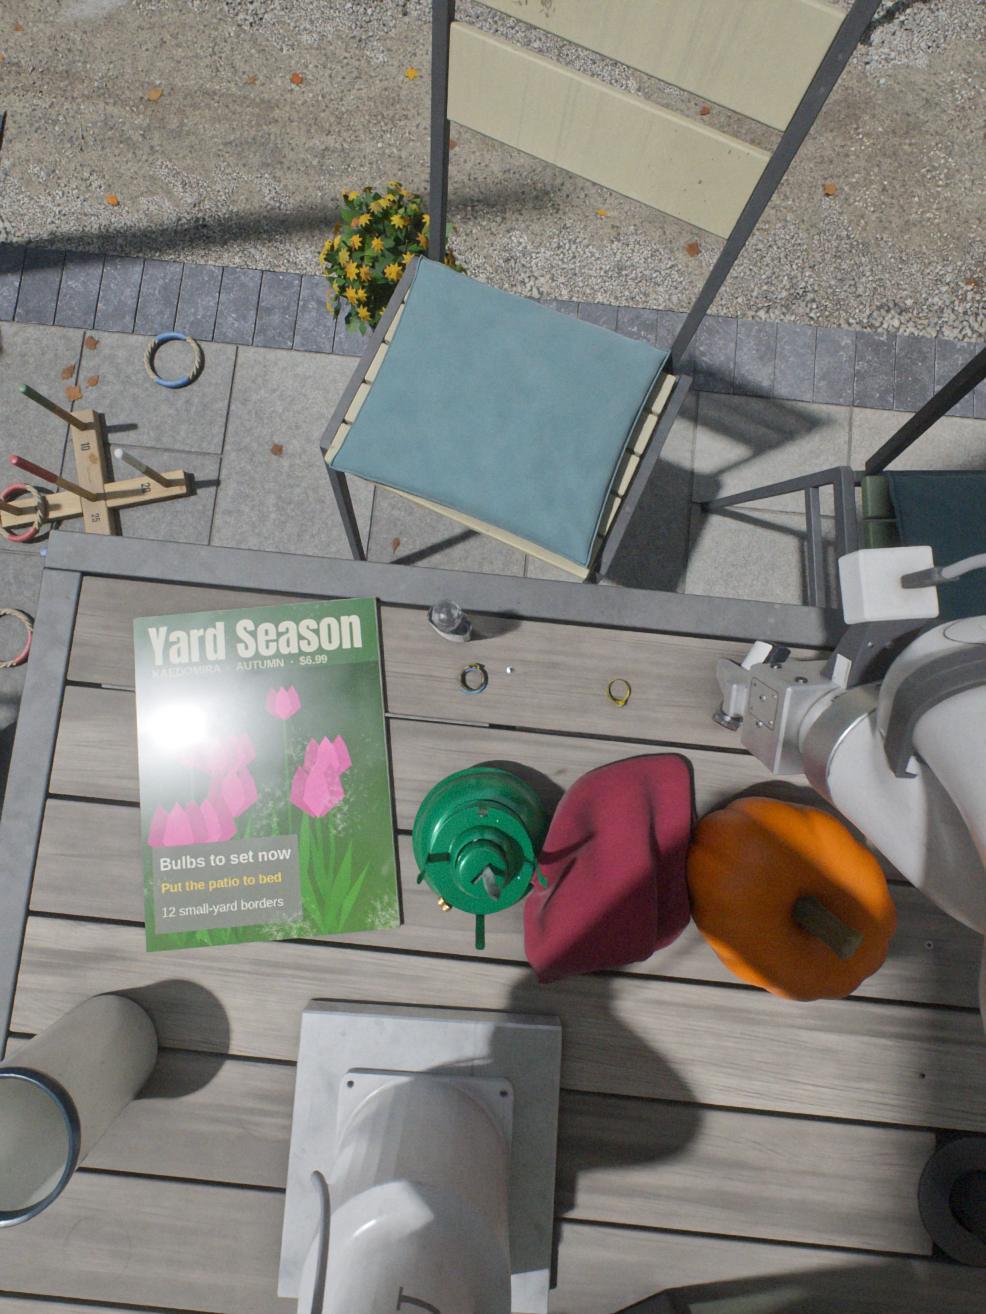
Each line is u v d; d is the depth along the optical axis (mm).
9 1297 342
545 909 320
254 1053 353
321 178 1197
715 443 1157
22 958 357
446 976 358
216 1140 348
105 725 370
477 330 640
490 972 358
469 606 378
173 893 356
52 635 374
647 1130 350
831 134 1215
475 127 553
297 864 358
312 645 369
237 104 1214
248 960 358
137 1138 348
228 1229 345
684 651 376
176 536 1134
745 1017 357
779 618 378
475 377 630
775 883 283
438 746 370
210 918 355
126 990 356
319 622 371
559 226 1194
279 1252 344
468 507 641
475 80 519
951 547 625
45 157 1200
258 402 1158
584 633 377
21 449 1147
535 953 324
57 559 379
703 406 1163
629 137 508
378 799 361
